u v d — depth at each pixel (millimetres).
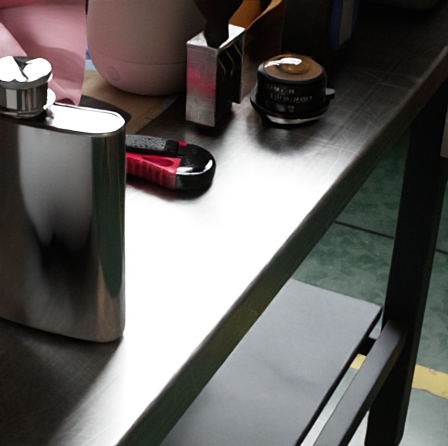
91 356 489
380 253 1786
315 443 1067
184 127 685
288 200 613
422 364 1545
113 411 458
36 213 466
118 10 678
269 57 785
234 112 706
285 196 617
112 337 493
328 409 1456
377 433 1334
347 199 662
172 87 705
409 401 1476
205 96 670
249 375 1128
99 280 475
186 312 520
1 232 479
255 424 1065
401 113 730
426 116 1109
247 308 542
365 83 753
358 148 670
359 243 1810
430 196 1150
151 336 503
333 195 631
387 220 1876
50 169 452
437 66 794
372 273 1736
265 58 783
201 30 692
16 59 454
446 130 1082
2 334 500
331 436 1077
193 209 601
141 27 678
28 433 445
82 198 455
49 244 472
